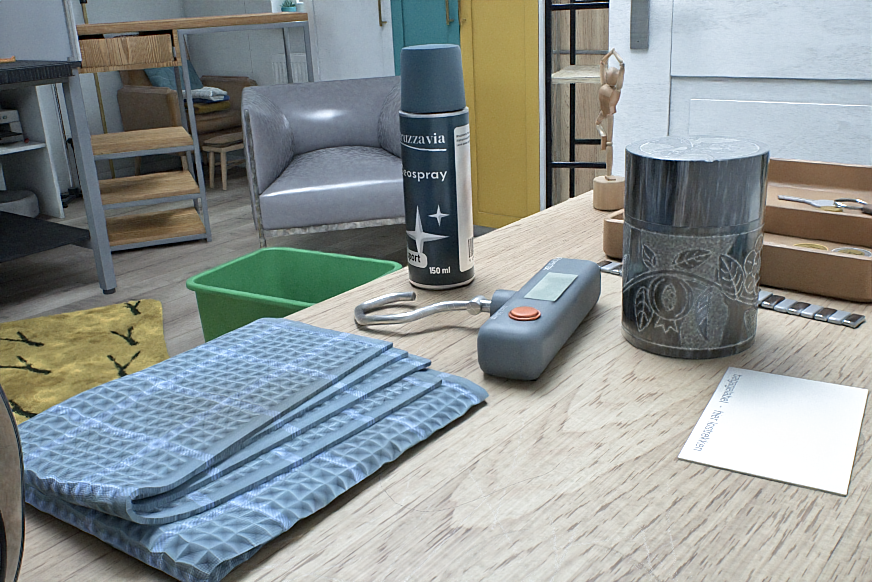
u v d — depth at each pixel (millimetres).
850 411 391
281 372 420
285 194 2903
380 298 551
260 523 315
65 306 3194
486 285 585
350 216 2965
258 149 2839
